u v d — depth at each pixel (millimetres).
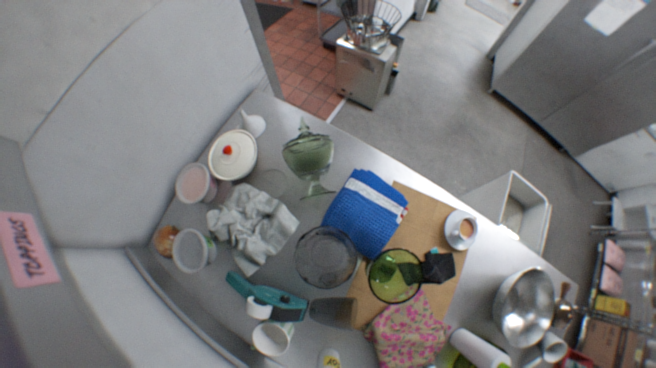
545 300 395
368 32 1159
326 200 558
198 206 552
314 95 1719
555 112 1288
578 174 1531
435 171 1530
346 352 445
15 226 58
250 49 548
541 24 908
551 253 1308
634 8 444
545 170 1540
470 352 343
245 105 646
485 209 887
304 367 430
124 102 294
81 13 149
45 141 180
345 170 581
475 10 2332
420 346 419
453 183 1503
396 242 522
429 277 475
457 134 1624
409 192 559
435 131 1628
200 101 499
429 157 1562
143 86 318
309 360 437
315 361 436
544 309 387
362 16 1119
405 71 1813
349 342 453
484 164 1550
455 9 2280
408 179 574
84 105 220
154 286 400
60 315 51
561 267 1262
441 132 1626
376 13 1176
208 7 337
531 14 1100
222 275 499
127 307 290
